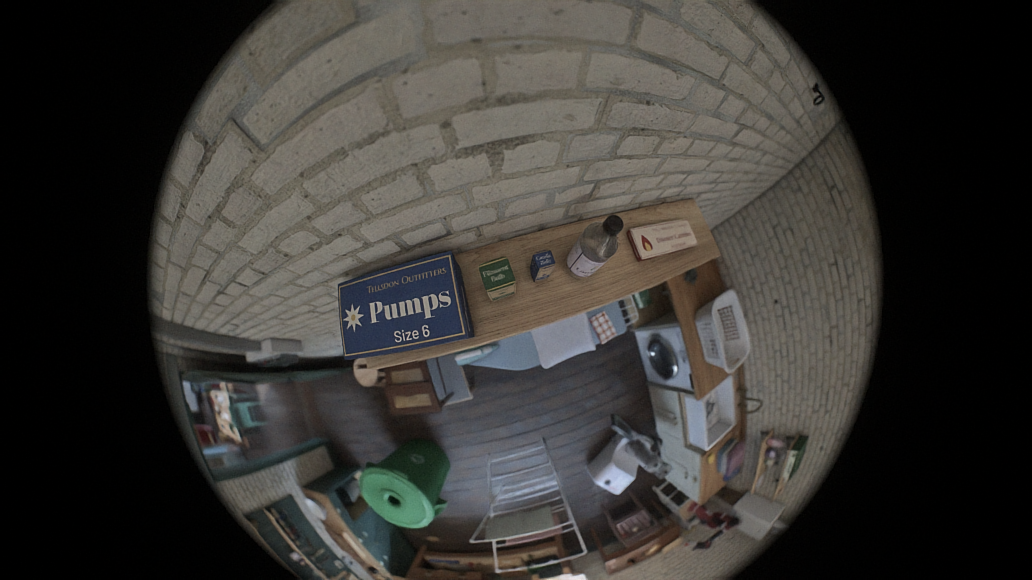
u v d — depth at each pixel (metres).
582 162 0.372
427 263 0.462
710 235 0.619
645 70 0.181
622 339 2.267
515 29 0.125
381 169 0.252
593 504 1.726
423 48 0.123
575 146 0.328
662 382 1.701
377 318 0.431
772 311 0.921
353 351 0.410
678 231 0.588
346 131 0.171
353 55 0.095
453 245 0.542
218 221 0.119
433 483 1.337
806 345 0.557
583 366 2.189
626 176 0.453
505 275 0.450
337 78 0.109
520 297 0.559
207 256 0.131
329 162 0.197
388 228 0.382
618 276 0.575
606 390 2.120
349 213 0.300
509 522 0.849
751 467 0.792
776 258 0.838
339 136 0.171
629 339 2.256
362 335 0.420
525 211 0.500
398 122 0.197
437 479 1.454
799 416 0.453
